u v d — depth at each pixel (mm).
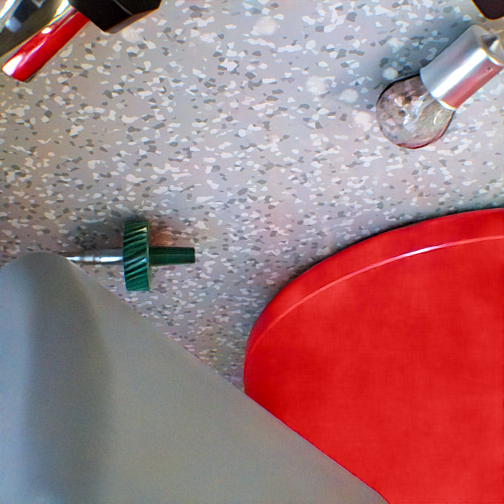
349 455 349
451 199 383
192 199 377
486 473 321
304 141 353
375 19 307
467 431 331
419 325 362
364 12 305
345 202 382
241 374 491
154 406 79
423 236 382
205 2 299
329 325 386
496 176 372
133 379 80
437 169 368
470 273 367
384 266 384
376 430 348
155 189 372
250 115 341
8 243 395
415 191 378
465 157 363
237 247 404
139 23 305
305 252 408
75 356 77
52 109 334
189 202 379
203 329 454
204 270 416
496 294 359
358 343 372
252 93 332
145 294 429
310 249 407
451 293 364
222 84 328
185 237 397
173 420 80
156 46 313
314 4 301
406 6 303
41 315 84
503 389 337
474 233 376
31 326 83
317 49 317
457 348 351
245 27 308
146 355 89
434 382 347
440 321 359
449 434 333
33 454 65
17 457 66
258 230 395
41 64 250
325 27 309
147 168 362
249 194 376
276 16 305
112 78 324
